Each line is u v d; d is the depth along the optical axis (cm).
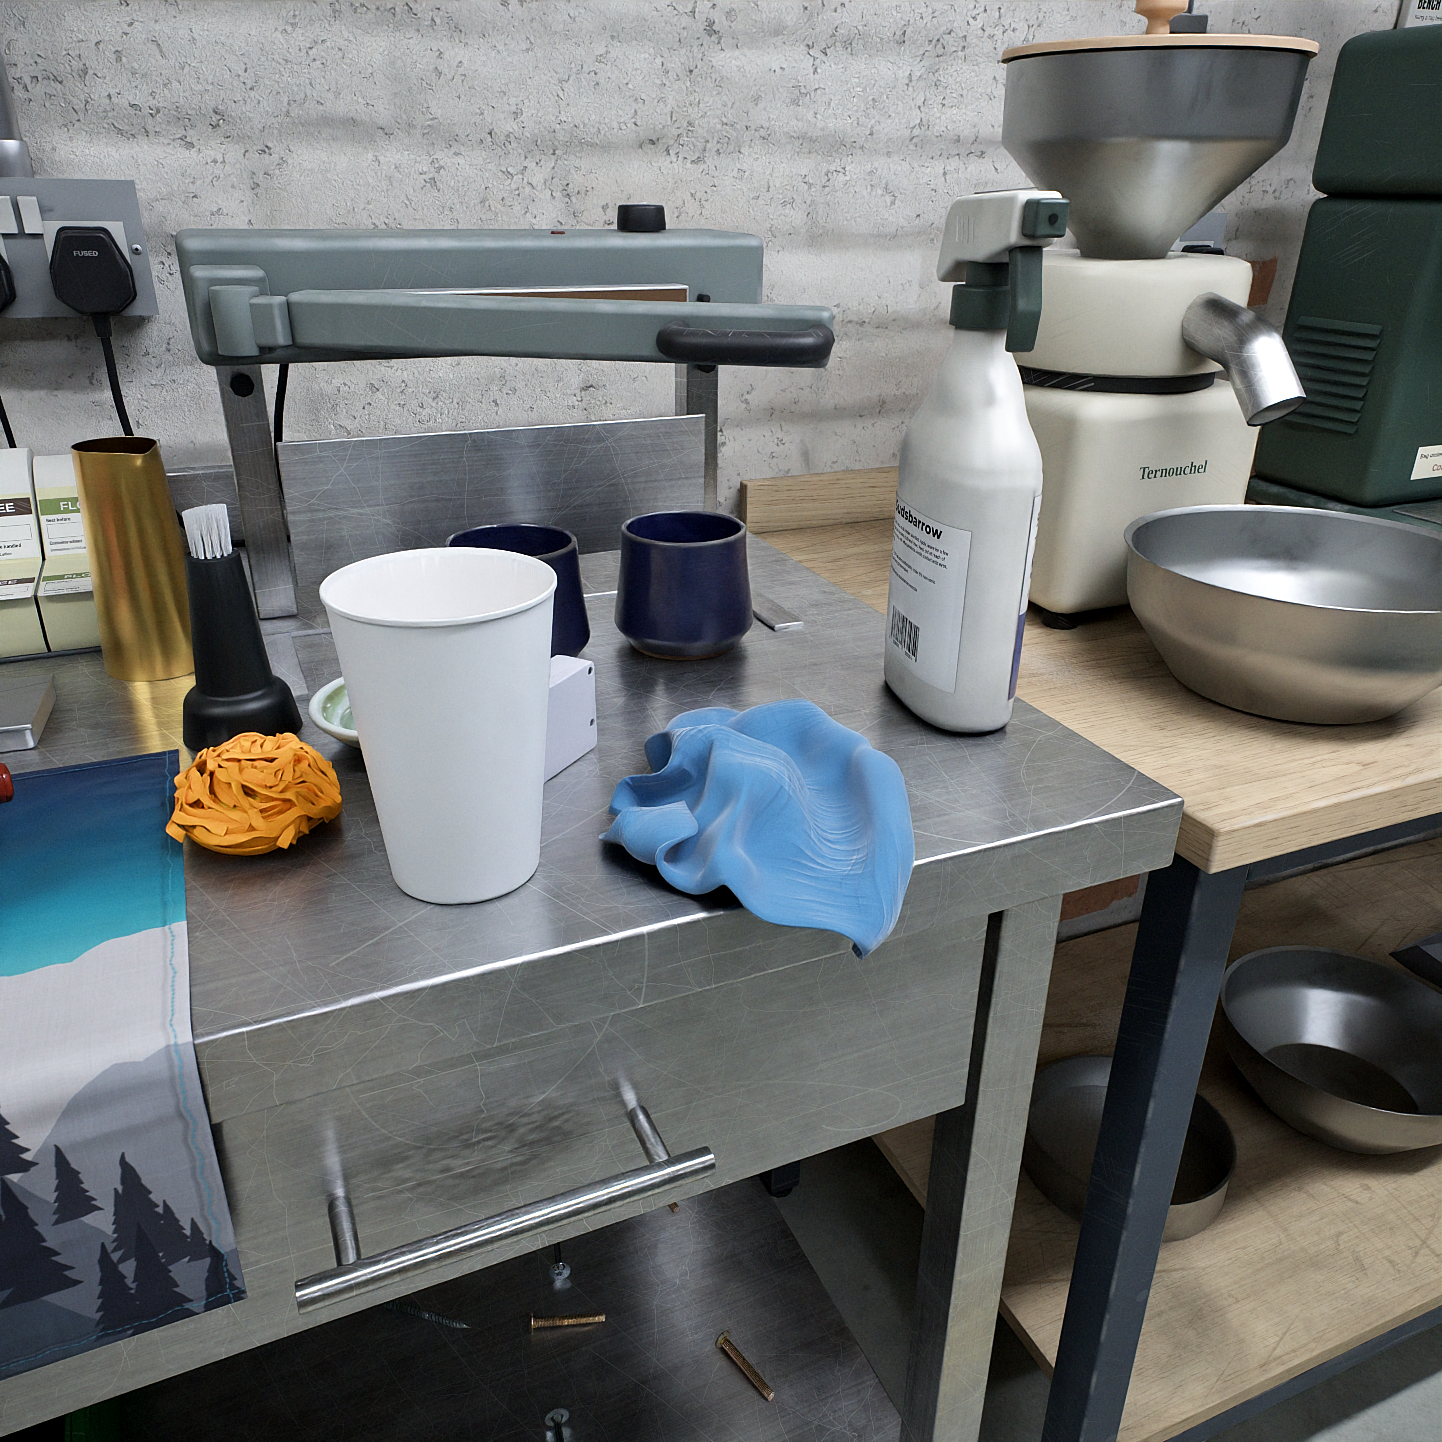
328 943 45.8
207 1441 90.6
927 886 52.6
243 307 59.0
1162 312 81.0
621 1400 93.7
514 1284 103.2
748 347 53.7
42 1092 38.9
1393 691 70.5
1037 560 88.9
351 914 47.6
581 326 58.2
